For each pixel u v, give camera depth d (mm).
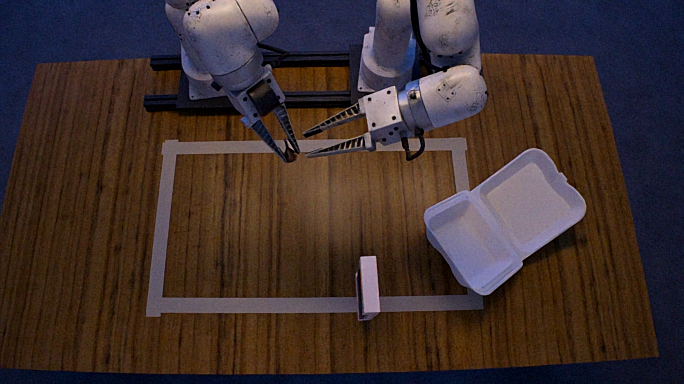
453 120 653
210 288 997
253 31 583
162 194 1068
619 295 993
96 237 1032
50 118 1135
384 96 680
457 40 613
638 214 1881
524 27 2199
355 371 941
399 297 992
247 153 1104
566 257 1023
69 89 1164
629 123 2027
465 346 958
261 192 1071
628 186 1923
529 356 951
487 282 912
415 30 739
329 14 2213
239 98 637
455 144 1115
